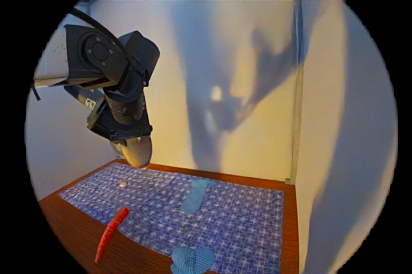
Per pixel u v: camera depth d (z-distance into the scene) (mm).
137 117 296
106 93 212
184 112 748
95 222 516
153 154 915
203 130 739
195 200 598
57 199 637
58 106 718
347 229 132
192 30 616
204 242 431
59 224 490
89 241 436
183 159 840
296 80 530
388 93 83
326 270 157
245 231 454
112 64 181
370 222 93
